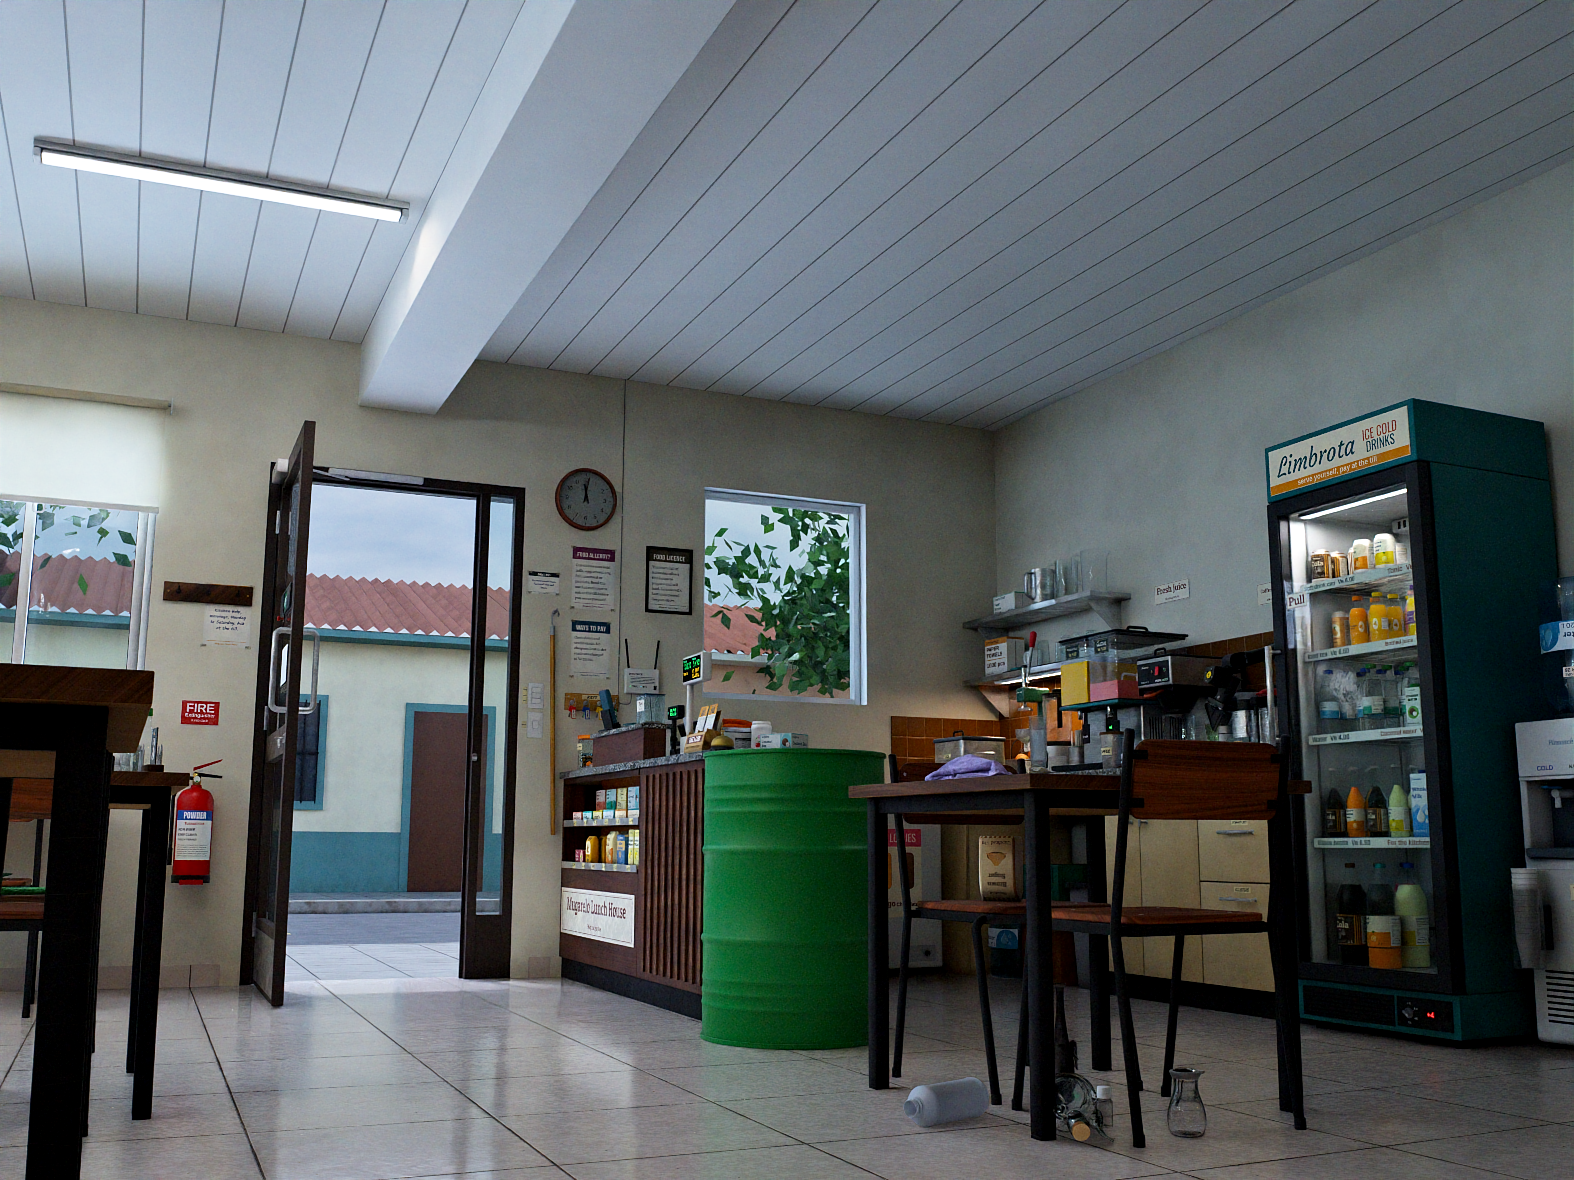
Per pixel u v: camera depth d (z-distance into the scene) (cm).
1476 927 423.4
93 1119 306.2
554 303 605.7
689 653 698.3
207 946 591.0
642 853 551.9
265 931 555.5
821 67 419.2
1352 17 390.4
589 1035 451.7
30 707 124.2
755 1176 261.2
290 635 541.5
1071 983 613.0
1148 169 481.7
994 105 440.4
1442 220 518.4
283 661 580.6
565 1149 283.2
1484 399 496.7
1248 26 395.5
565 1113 321.1
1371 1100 336.6
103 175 486.7
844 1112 324.2
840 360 676.5
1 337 592.6
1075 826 697.4
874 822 364.8
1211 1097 342.4
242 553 620.0
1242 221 521.4
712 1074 377.0
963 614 765.6
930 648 754.1
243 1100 332.0
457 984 609.1
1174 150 468.1
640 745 563.3
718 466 719.5
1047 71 420.4
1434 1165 267.5
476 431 671.0
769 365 684.1
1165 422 656.3
